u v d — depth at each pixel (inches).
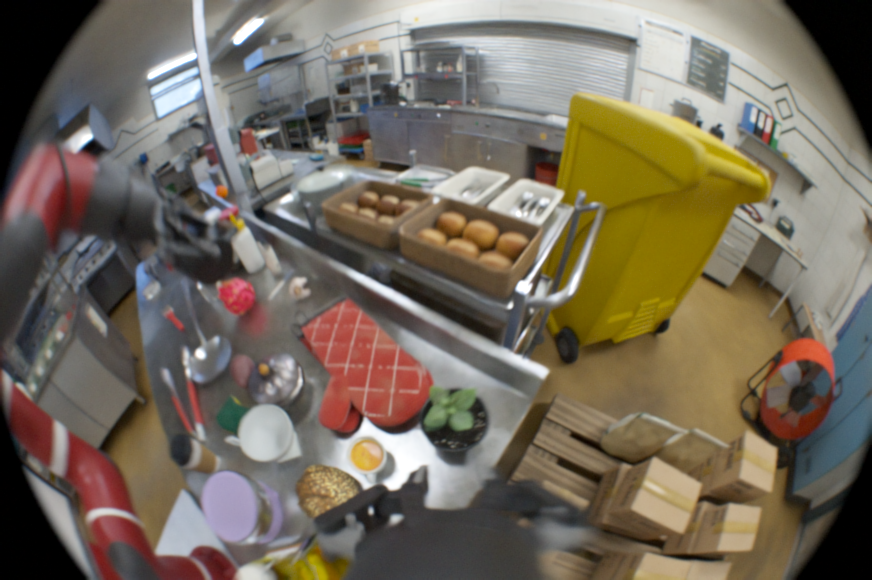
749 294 69.01
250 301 25.21
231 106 179.06
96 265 59.08
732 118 49.20
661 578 14.23
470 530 2.64
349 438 17.38
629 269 37.35
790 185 41.15
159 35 39.67
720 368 51.11
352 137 152.85
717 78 43.29
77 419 21.38
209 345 22.31
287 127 172.23
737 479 18.21
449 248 25.85
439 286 25.94
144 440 39.82
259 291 28.12
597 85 78.59
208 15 55.42
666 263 39.76
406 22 91.59
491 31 84.34
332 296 27.07
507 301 23.67
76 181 2.99
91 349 29.15
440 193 32.70
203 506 9.90
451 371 21.04
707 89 49.71
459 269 24.38
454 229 29.02
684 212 31.43
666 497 21.51
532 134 86.55
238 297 23.75
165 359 21.15
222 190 46.36
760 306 64.03
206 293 24.50
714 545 13.62
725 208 31.97
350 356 20.13
